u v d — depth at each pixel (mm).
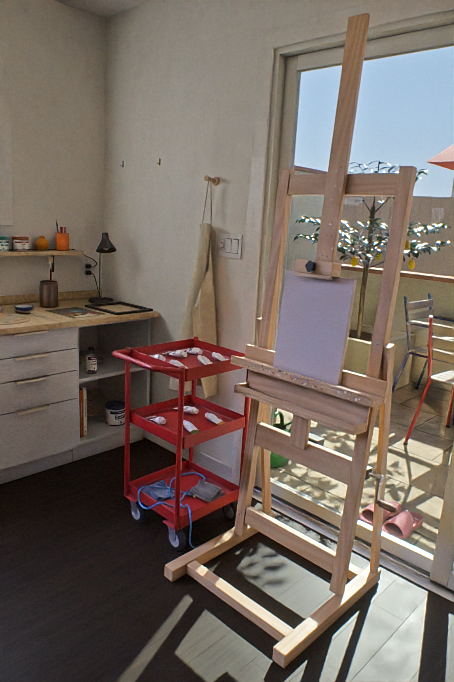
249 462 2060
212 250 2558
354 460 1732
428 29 1754
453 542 1884
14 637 1600
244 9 2233
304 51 2088
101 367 2915
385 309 1634
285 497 2490
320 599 1853
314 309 1771
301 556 2094
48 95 2784
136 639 1626
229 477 2658
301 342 1814
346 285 1681
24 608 1724
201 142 2518
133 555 2040
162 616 1731
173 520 2058
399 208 1588
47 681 1453
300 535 1917
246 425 2212
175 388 2593
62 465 2738
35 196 2848
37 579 1868
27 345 2397
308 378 1729
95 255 3195
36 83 2724
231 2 2278
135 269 3021
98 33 2914
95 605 1761
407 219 1594
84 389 2742
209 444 2755
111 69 2950
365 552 2134
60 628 1650
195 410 2268
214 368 1995
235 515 2276
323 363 1754
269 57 2155
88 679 1469
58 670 1492
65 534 2147
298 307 1817
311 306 1779
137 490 2213
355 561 2078
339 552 1785
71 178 2979
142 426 2126
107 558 2012
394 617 1779
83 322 2554
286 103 2204
